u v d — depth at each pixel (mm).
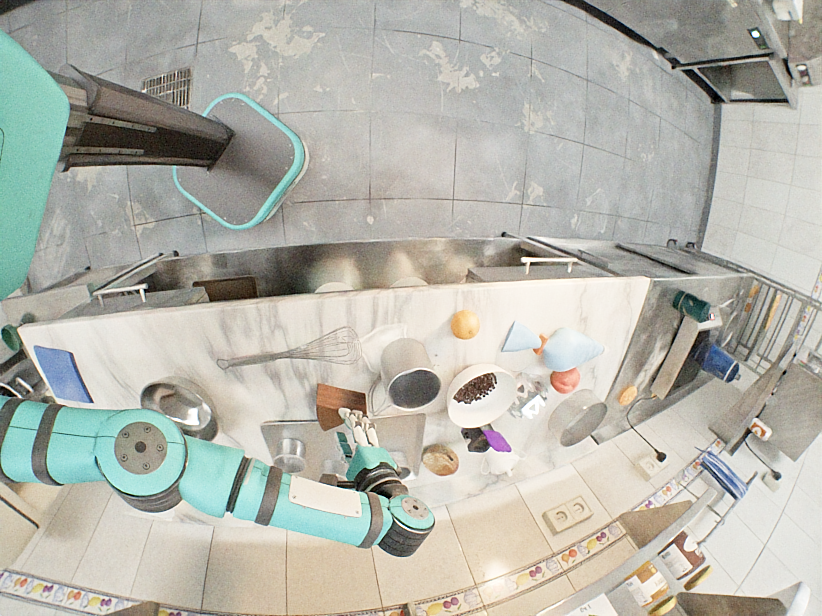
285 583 505
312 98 986
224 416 535
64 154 203
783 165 1027
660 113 1388
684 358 847
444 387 655
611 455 920
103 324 371
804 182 897
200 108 849
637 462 867
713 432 908
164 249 1046
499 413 646
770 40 482
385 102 1072
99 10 407
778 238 1210
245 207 889
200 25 662
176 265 936
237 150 796
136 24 528
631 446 945
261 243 1191
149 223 971
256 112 760
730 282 945
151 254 1030
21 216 96
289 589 492
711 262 1374
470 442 685
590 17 1017
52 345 330
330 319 510
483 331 614
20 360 519
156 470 164
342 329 525
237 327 466
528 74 1139
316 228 1237
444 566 602
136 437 169
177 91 781
